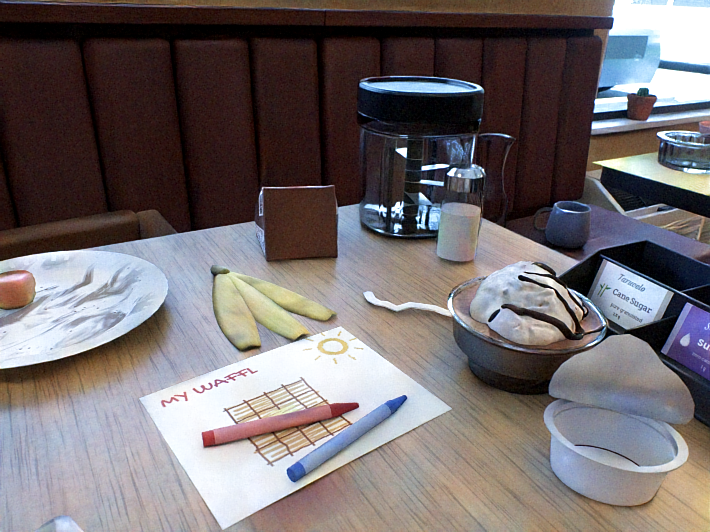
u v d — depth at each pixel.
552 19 1.368
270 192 0.525
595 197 1.712
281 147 1.118
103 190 0.983
